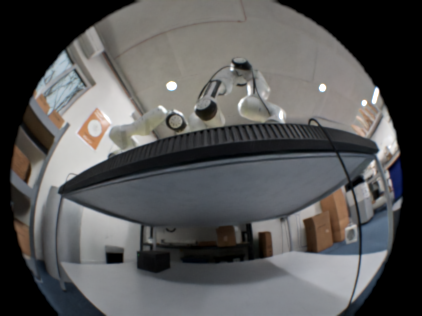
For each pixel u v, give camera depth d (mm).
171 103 2237
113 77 1133
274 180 372
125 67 1174
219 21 577
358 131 1030
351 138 132
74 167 828
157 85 1771
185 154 201
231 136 189
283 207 824
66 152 686
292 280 390
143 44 845
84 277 269
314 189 492
